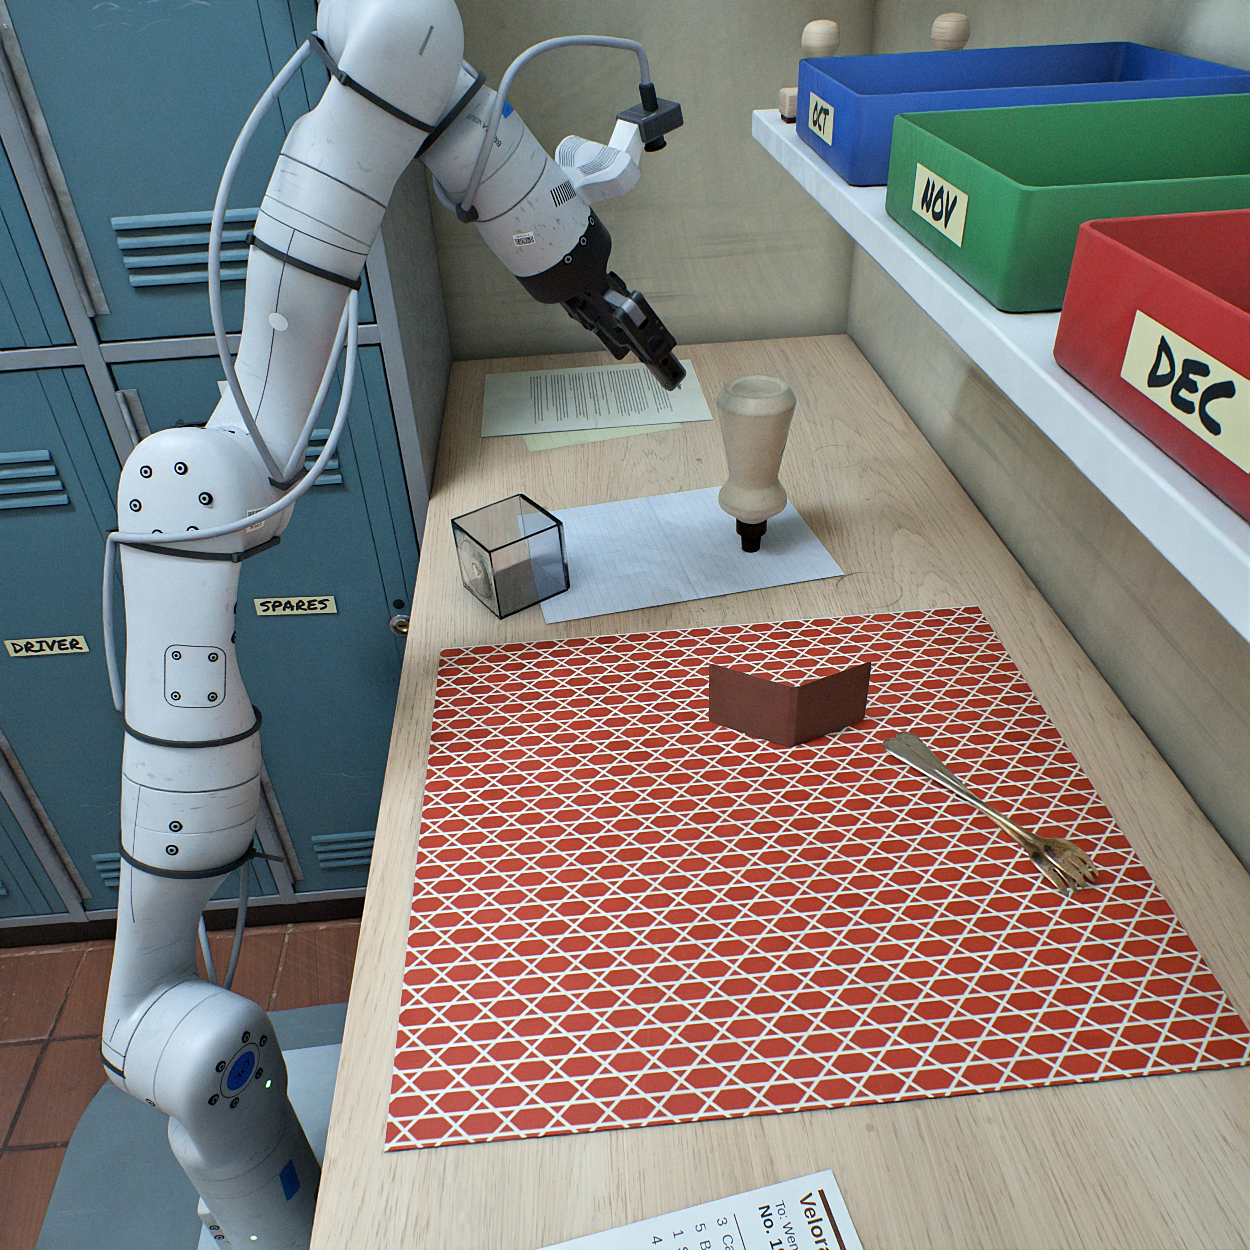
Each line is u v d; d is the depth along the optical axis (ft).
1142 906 2.143
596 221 2.405
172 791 2.225
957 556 3.299
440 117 2.173
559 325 4.924
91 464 3.598
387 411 3.567
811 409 4.279
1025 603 3.069
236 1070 2.433
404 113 1.984
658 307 4.910
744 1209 1.687
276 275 2.063
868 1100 1.827
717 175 4.576
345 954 5.045
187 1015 2.415
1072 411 1.142
